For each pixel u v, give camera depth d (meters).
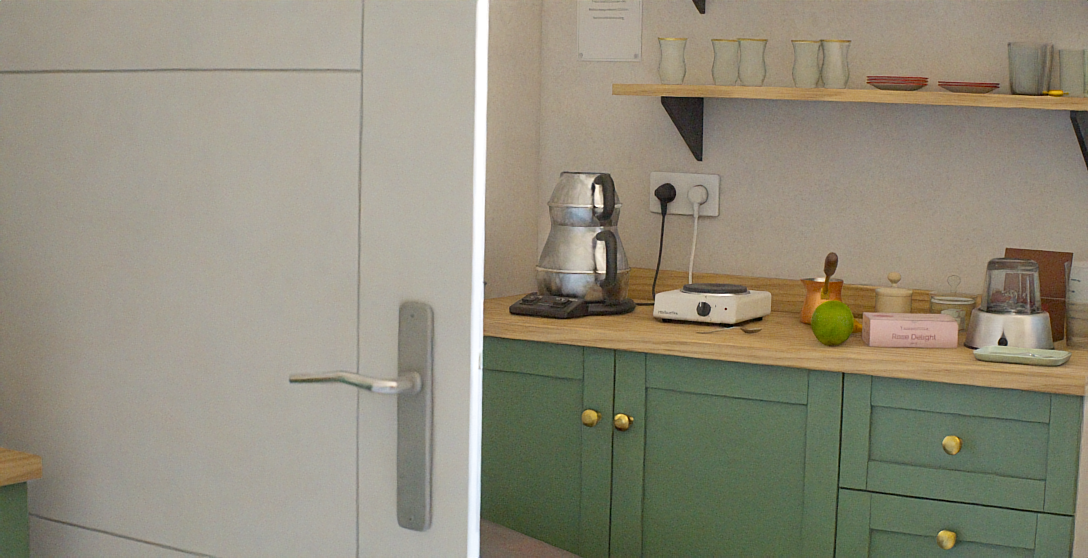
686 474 3.164
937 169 3.366
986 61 3.297
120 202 2.196
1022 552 2.835
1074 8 3.195
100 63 2.202
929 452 2.915
